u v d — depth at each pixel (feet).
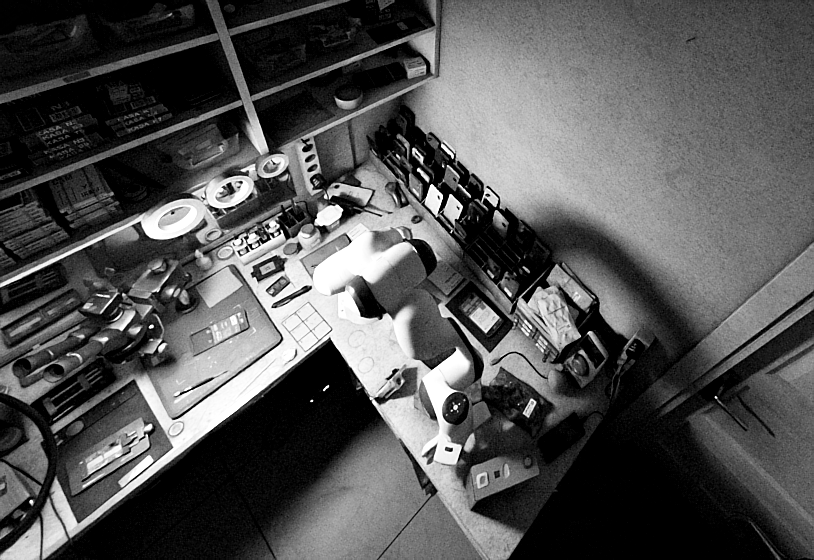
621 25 3.411
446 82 5.464
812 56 2.615
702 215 3.673
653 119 3.589
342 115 4.719
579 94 4.026
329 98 4.832
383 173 6.527
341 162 6.234
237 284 5.111
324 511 5.748
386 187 6.138
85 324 3.917
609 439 6.568
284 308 5.115
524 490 4.512
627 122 3.787
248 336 4.814
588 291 5.258
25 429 3.979
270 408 6.316
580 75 3.919
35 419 3.698
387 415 4.668
